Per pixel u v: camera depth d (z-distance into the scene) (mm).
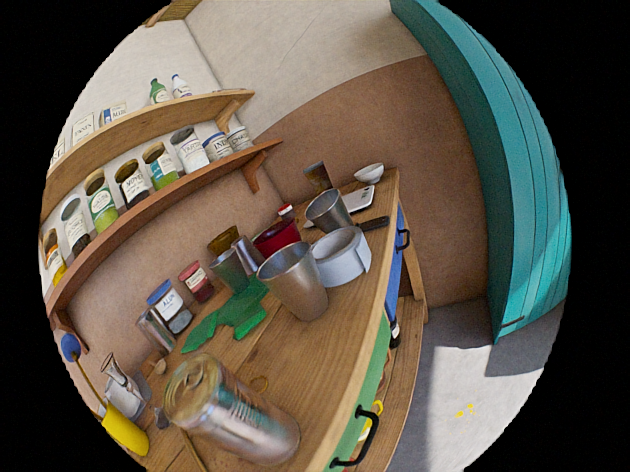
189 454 127
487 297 836
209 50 766
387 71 600
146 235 553
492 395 383
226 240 646
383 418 557
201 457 125
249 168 927
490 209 598
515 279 420
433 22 186
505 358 473
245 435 102
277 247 480
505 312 488
